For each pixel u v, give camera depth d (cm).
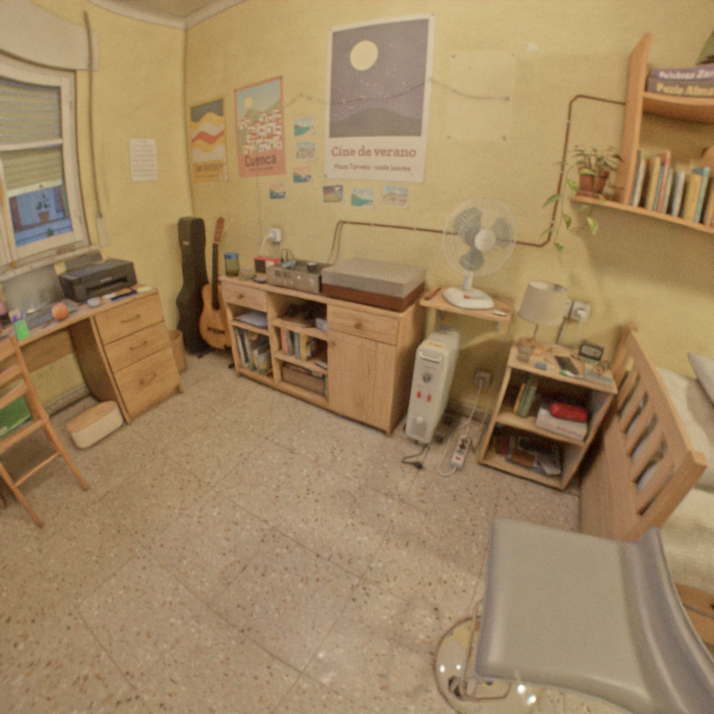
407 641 89.4
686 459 60.0
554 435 134.0
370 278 157.3
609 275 129.1
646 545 55.7
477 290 154.5
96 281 158.5
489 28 108.2
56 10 110.3
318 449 169.3
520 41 105.4
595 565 57.2
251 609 97.0
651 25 79.6
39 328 124.0
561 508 134.5
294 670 79.6
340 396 181.4
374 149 157.9
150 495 135.8
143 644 77.6
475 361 179.0
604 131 106.6
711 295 106.6
